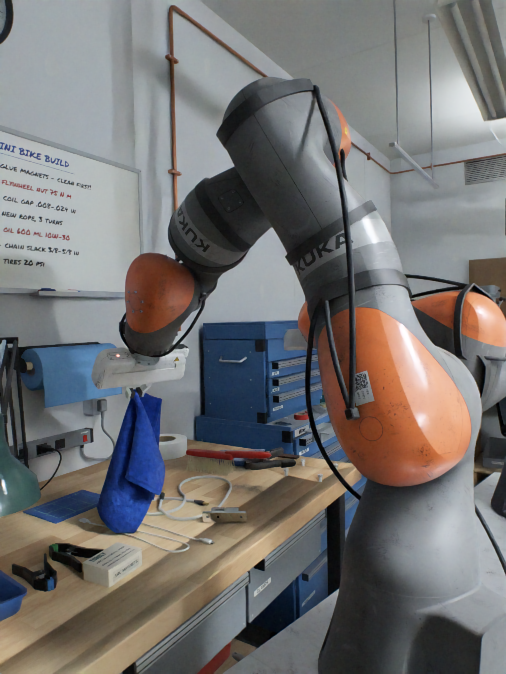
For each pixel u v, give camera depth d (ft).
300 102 2.062
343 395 1.752
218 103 7.224
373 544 1.949
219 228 2.485
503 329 2.709
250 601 3.415
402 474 1.714
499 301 11.654
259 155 2.016
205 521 3.664
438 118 11.269
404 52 8.360
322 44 8.069
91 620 2.469
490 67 6.591
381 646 1.843
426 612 1.794
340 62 8.660
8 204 4.453
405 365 1.728
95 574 2.819
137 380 3.401
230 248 2.575
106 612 2.537
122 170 5.611
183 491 4.341
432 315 2.863
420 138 12.557
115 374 3.264
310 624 2.479
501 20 7.436
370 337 1.798
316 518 4.120
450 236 13.460
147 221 5.995
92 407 5.095
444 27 5.618
